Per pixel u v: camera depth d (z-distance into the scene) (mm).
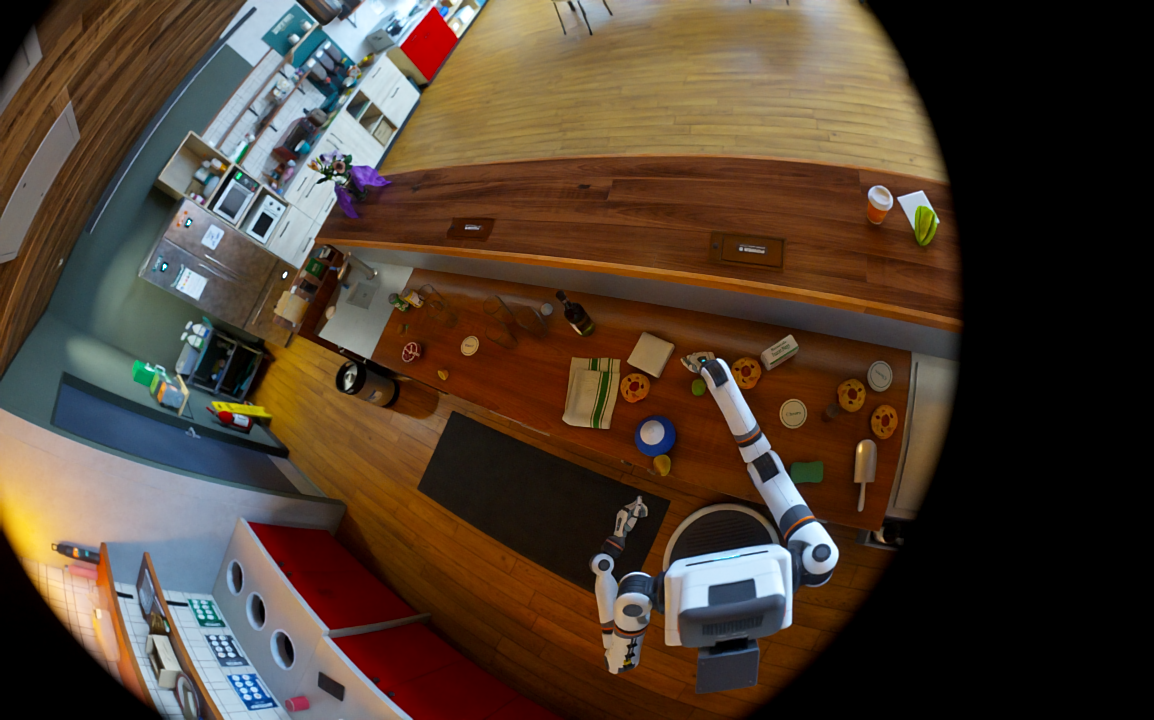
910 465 624
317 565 2098
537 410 1495
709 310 1251
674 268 1132
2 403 1112
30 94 404
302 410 3637
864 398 815
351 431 3142
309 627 1492
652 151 2669
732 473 1005
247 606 1767
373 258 2490
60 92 551
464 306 1948
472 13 5675
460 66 5101
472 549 2143
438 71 5384
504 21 5117
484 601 1941
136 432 2132
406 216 2069
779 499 721
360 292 2508
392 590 2277
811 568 520
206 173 3656
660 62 3007
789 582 519
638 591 727
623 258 1251
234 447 3006
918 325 652
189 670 1044
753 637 397
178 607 1665
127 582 1553
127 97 1362
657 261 1175
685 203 1196
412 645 1684
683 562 756
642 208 1287
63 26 354
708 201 1148
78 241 2899
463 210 1823
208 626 1663
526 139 3537
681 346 1282
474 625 1892
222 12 2147
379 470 2802
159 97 2602
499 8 5489
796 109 2059
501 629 1805
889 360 801
